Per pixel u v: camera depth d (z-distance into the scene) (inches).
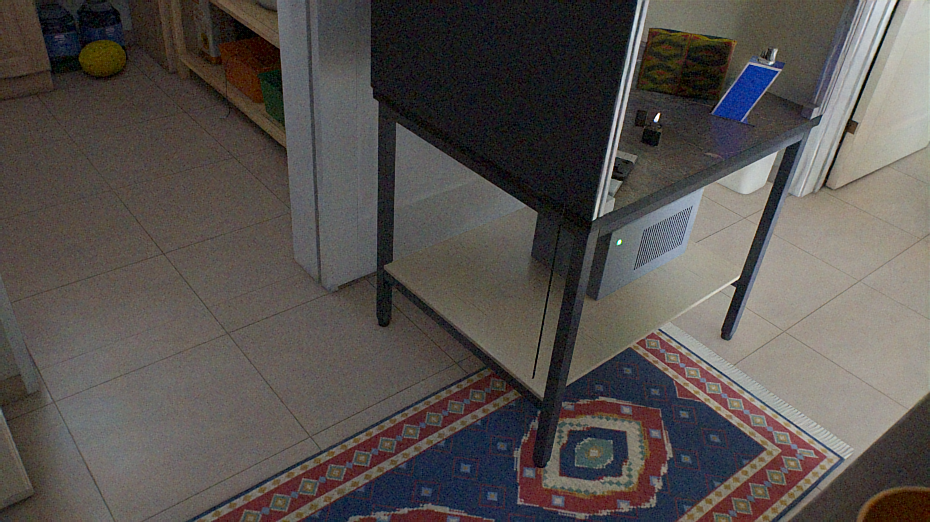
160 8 133.00
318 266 92.70
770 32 75.81
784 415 81.41
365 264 94.47
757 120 71.79
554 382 66.76
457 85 62.08
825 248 108.82
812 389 85.37
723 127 70.47
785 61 75.64
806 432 79.67
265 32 106.15
